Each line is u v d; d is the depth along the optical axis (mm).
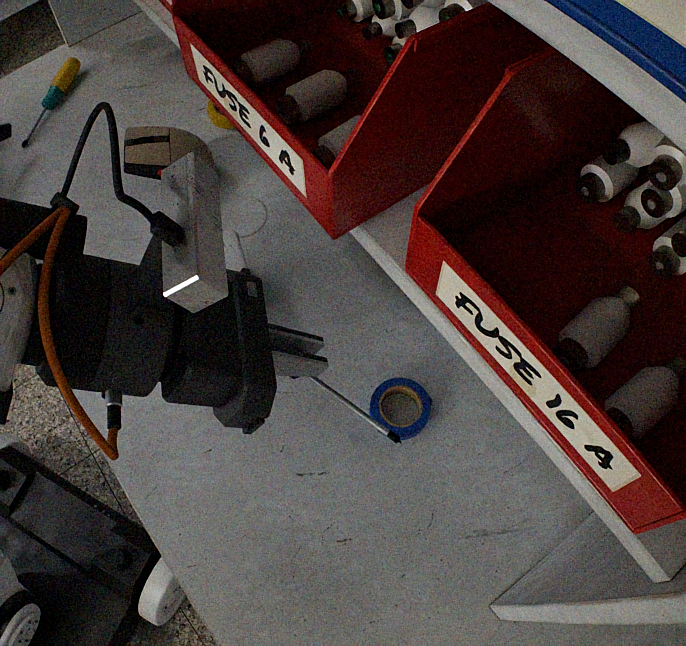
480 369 272
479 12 224
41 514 1221
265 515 550
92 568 1158
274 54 333
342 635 496
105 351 346
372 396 585
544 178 307
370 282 667
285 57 335
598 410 205
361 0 359
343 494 558
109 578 1148
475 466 567
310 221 708
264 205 721
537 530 534
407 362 620
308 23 377
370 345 631
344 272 673
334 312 650
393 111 244
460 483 559
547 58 212
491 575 517
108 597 1158
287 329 456
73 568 1186
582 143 304
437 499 553
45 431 1510
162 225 292
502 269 284
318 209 291
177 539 539
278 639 495
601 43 120
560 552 483
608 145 275
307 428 590
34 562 1189
